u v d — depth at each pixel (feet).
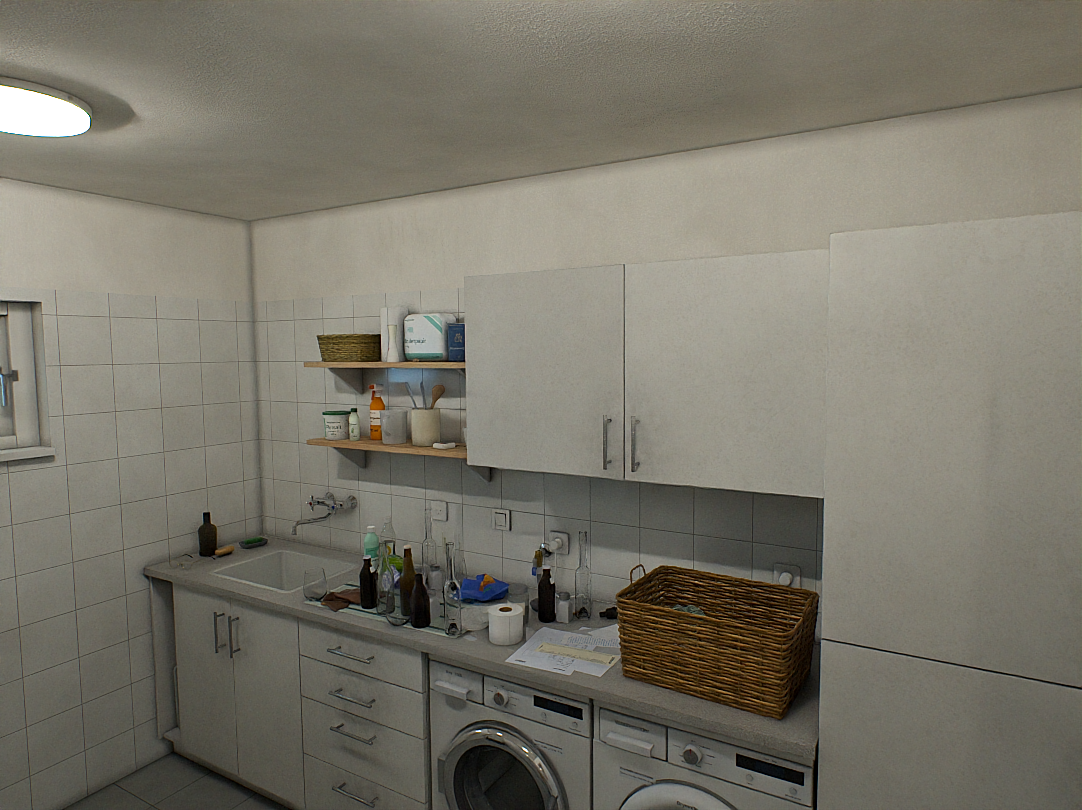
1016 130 6.031
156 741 10.235
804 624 5.965
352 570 9.749
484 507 9.289
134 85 5.528
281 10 4.340
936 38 4.829
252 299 11.408
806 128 6.784
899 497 4.943
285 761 8.739
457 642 7.306
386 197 9.632
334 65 5.181
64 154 7.410
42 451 8.736
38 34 4.632
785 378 6.073
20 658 8.683
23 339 8.843
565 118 6.419
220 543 11.042
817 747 5.434
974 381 4.659
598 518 8.416
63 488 9.047
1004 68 5.363
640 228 7.869
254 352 11.472
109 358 9.492
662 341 6.629
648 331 6.695
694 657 6.060
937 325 4.746
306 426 10.976
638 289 6.716
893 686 5.054
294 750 8.631
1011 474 4.591
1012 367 4.545
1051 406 4.454
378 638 7.640
